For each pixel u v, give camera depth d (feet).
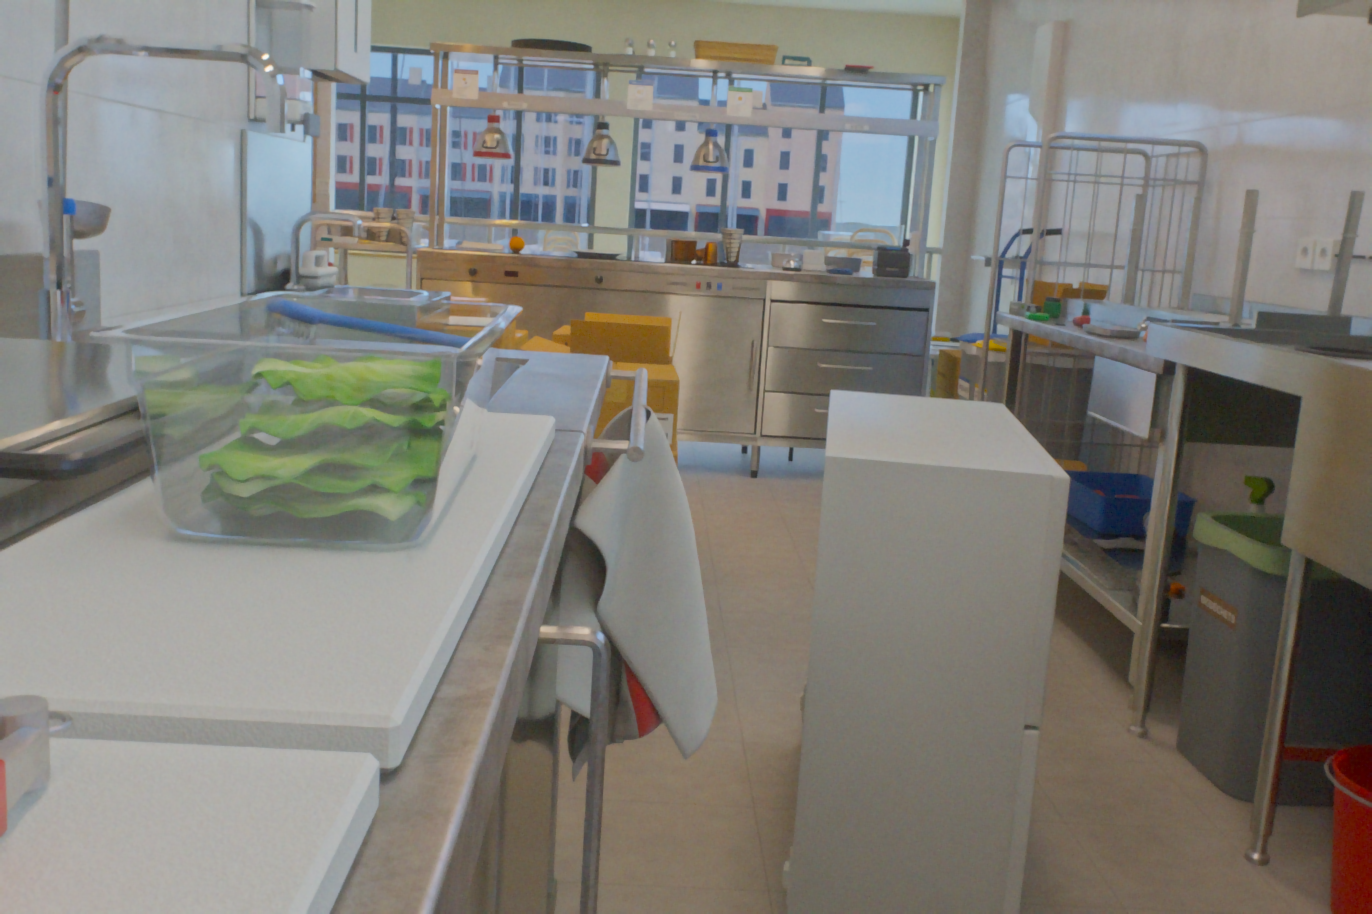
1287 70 12.122
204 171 6.880
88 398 2.480
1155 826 7.827
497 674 1.655
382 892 1.116
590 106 17.008
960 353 18.621
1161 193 14.969
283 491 2.051
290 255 8.476
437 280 17.111
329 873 1.053
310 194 8.990
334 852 1.070
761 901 6.674
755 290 17.203
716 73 17.723
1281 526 8.960
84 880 0.986
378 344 5.384
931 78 17.316
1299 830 7.895
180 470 2.443
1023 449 6.463
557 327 17.252
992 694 6.010
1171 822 7.895
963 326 23.982
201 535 1.992
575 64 17.698
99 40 4.263
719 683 9.793
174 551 1.895
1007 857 6.133
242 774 1.182
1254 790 8.221
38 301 4.422
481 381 5.179
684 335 17.378
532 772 2.861
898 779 6.143
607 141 17.758
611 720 4.778
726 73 17.649
